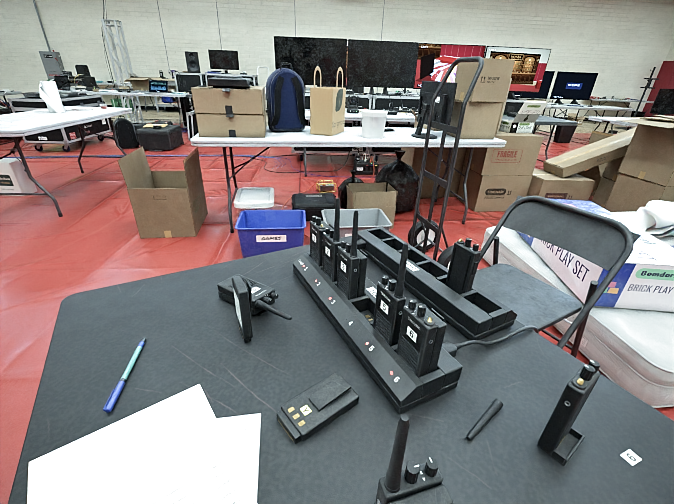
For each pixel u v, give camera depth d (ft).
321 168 15.523
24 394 4.417
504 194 10.932
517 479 1.437
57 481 1.368
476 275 4.623
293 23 32.527
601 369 5.017
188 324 2.241
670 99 15.722
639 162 9.516
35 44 31.524
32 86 33.061
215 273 2.814
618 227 3.736
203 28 32.085
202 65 33.493
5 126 8.399
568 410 1.407
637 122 8.936
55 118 9.928
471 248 2.309
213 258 7.772
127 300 2.449
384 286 1.849
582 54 36.092
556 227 4.304
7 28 30.789
